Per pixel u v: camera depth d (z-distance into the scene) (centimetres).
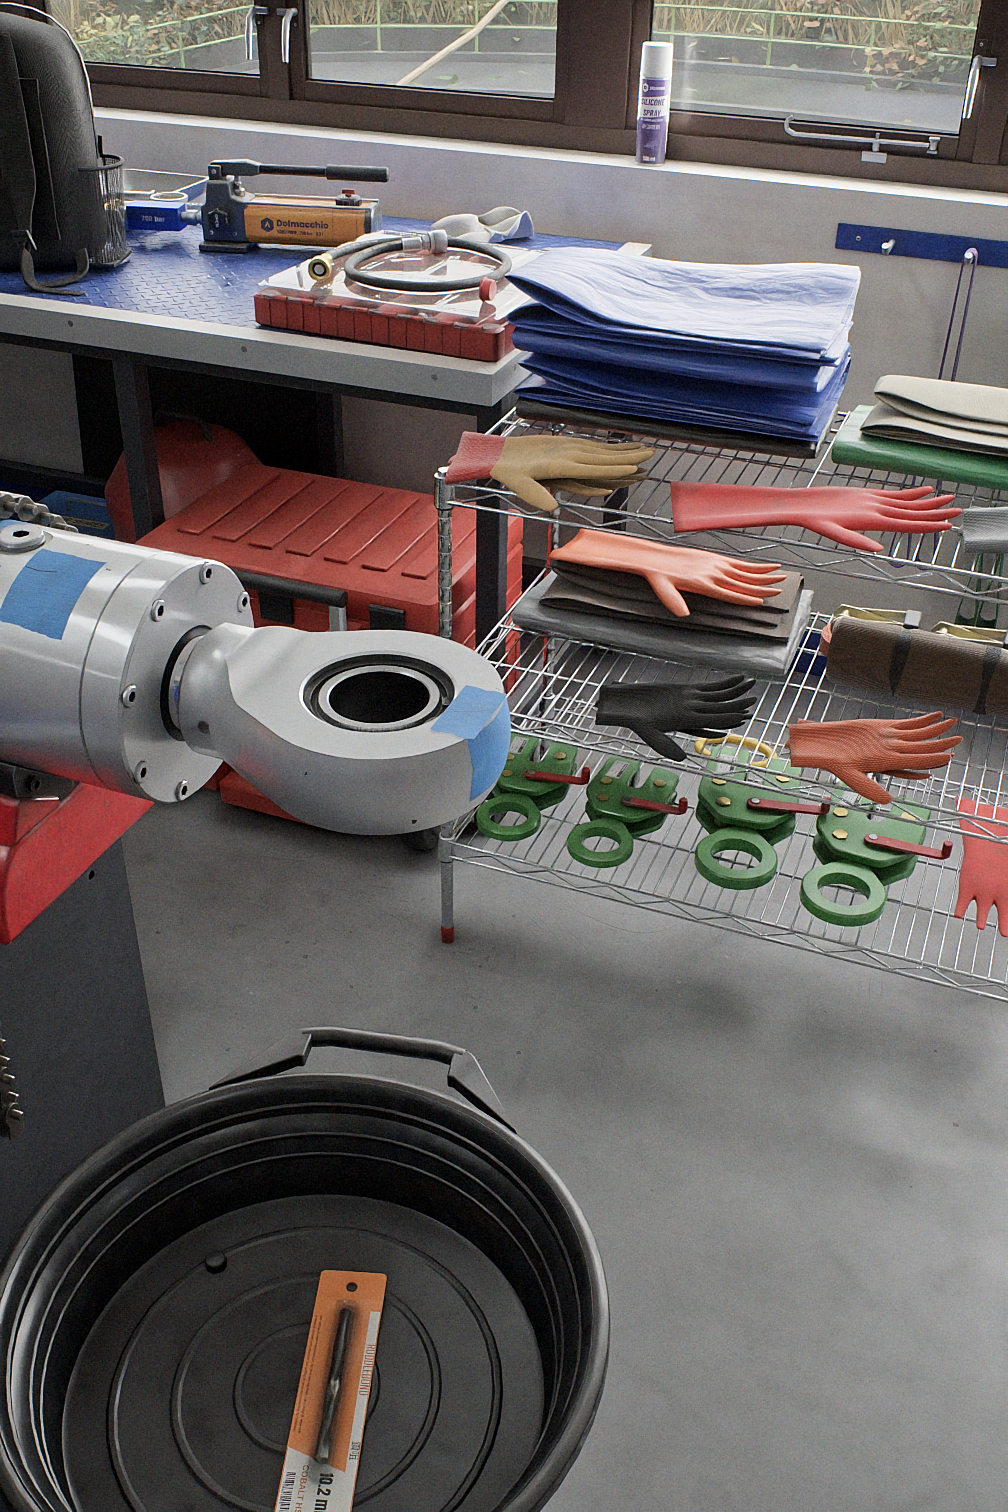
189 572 86.6
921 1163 194.8
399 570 232.0
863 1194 190.3
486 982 223.5
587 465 179.6
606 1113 201.5
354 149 281.7
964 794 268.3
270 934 232.1
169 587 84.9
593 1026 215.8
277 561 234.1
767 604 213.1
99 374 329.0
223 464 286.8
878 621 219.2
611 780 224.9
